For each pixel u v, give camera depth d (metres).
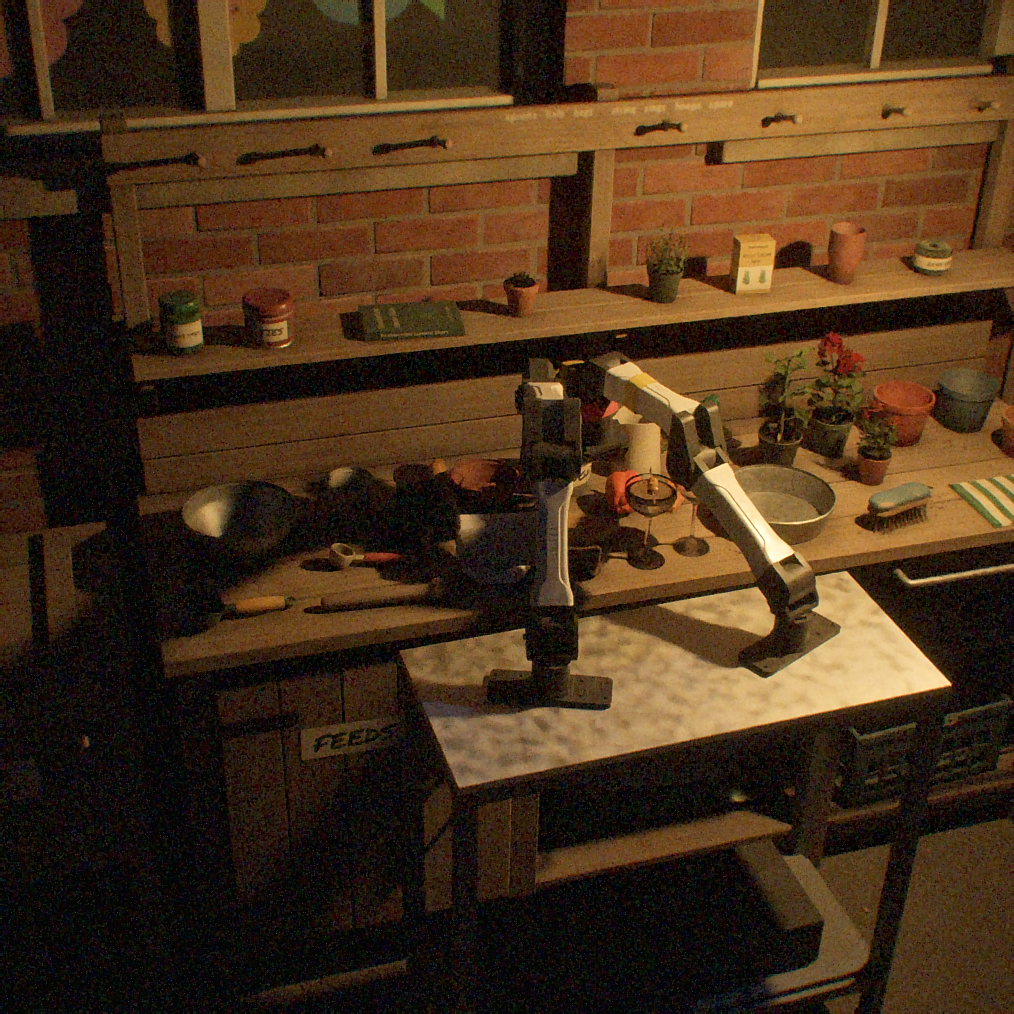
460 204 2.907
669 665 2.439
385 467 3.035
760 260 2.955
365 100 2.857
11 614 2.631
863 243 3.006
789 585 2.409
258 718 2.585
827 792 3.162
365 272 2.919
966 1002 2.967
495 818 2.881
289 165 2.666
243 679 2.551
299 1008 2.916
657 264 2.884
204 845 2.719
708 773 3.181
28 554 2.799
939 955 3.071
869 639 2.514
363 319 2.794
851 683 2.408
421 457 3.058
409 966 2.808
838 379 3.021
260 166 2.651
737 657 2.462
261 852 2.745
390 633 2.566
